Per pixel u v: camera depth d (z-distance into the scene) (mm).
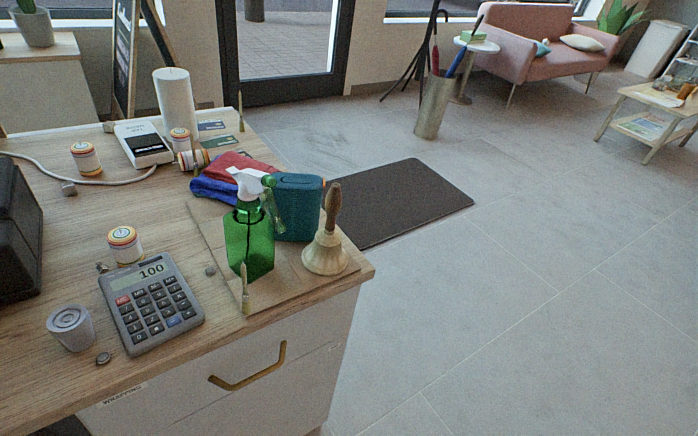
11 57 1573
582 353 1479
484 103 3475
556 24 3918
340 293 647
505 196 2289
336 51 2857
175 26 2153
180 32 2186
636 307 1715
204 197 718
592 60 3659
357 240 1784
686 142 3274
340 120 2784
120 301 505
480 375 1345
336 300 655
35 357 453
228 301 551
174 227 652
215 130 927
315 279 600
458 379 1321
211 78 2448
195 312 512
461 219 2047
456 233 1948
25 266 482
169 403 556
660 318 1682
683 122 3845
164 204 694
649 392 1386
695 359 1533
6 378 430
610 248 2031
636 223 2258
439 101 2536
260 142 912
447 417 1214
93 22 1989
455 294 1624
